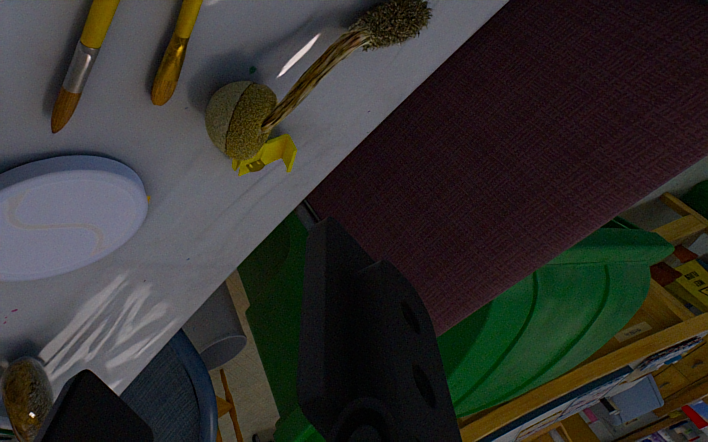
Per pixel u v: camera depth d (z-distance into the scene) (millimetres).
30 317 348
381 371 78
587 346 787
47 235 277
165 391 634
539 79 387
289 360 793
